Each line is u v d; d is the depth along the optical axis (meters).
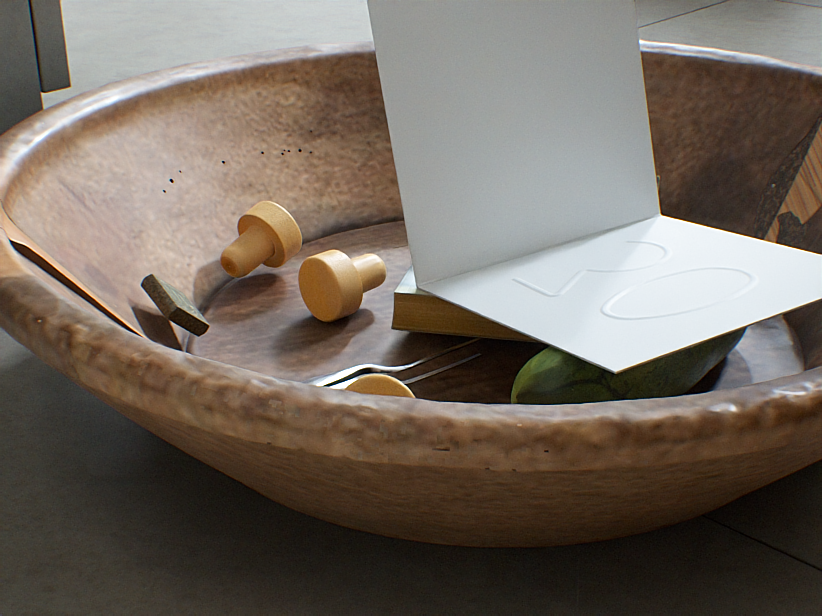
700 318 0.498
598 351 0.478
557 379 0.478
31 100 0.657
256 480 0.439
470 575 0.460
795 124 0.686
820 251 0.630
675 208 0.713
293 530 0.485
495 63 0.588
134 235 0.620
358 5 1.343
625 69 0.625
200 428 0.380
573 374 0.479
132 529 0.486
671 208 0.715
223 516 0.494
